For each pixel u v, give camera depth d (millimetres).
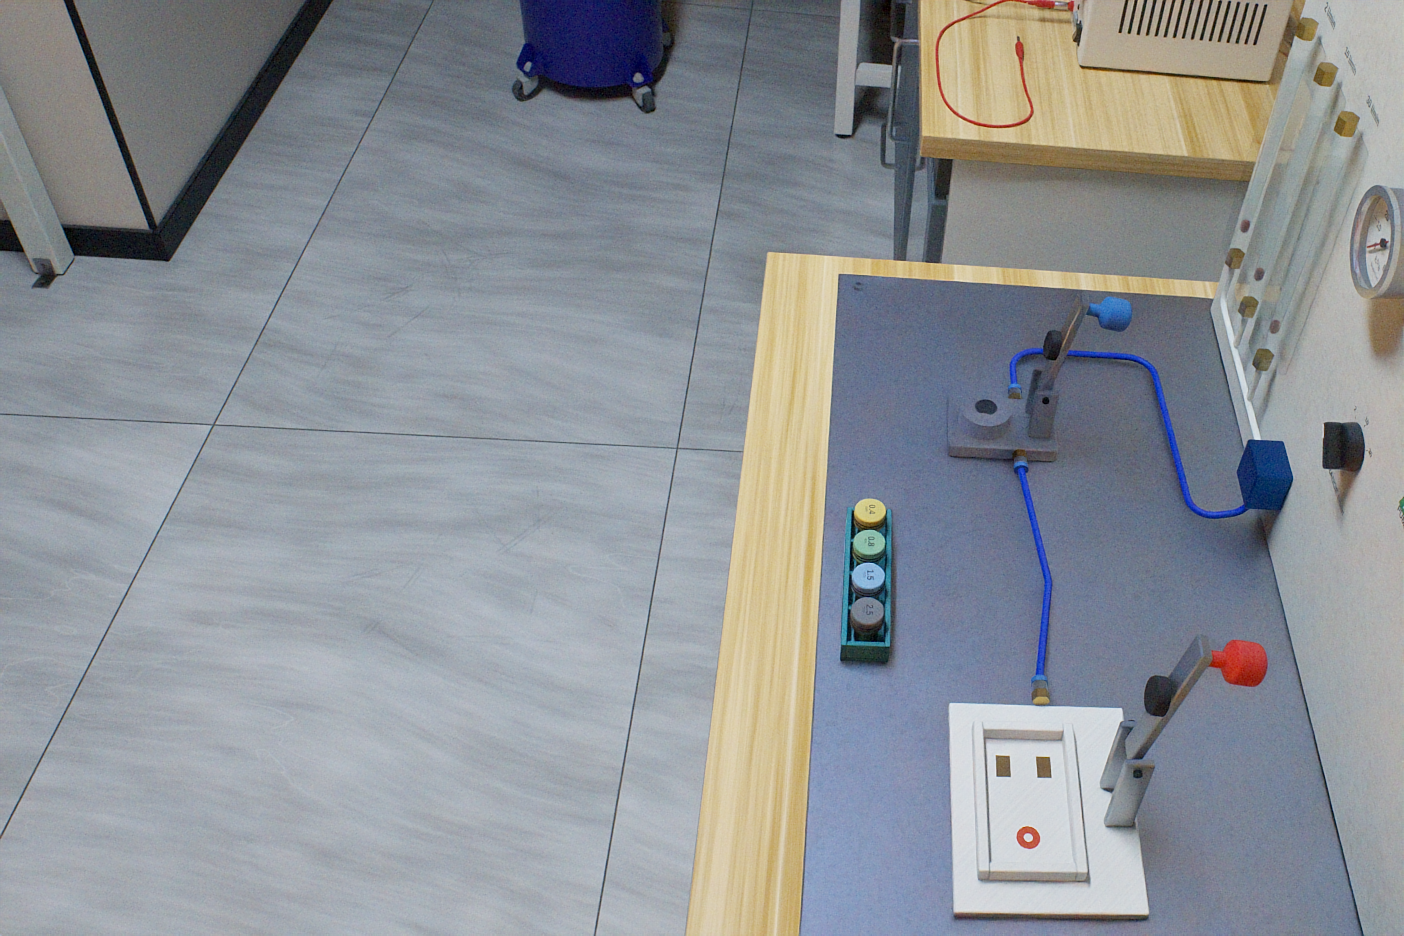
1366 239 890
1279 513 1077
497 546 2118
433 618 2010
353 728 1867
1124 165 1535
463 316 2481
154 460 2158
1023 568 1055
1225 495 1138
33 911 1644
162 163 2467
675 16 3336
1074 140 1524
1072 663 996
